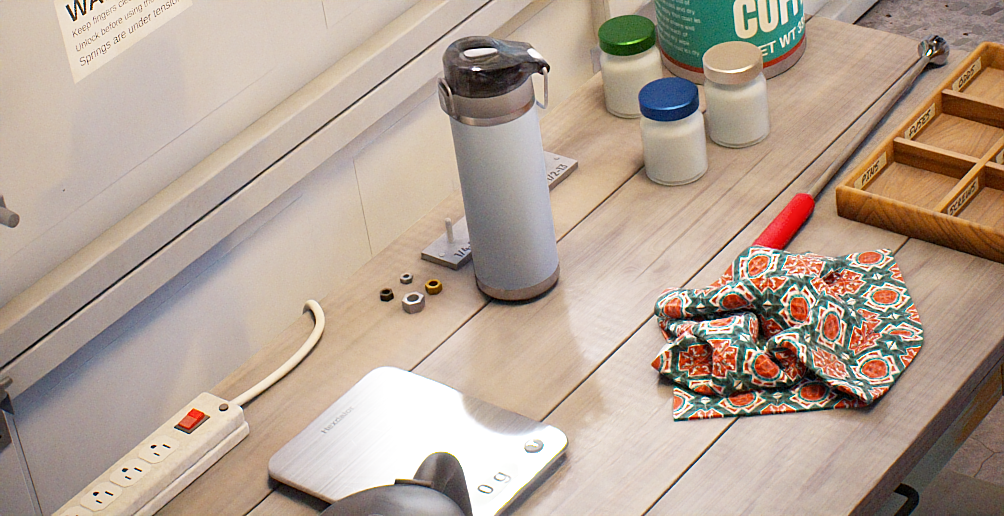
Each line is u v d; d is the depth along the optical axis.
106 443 2.999
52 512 2.948
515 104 2.195
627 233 2.370
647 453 2.081
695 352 2.143
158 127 2.959
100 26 2.847
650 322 2.241
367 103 3.205
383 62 3.213
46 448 2.918
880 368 2.119
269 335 3.201
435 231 2.423
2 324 2.783
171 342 3.055
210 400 2.182
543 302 2.293
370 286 2.358
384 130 3.304
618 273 2.315
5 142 2.768
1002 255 2.229
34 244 2.837
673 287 2.241
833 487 2.006
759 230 2.341
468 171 2.235
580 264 2.337
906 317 2.182
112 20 2.861
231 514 2.092
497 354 2.234
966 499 2.748
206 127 3.027
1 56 2.737
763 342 2.183
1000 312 2.173
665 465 2.063
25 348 2.808
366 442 2.122
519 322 2.272
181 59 2.966
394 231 3.365
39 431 2.903
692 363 2.148
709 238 2.342
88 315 2.878
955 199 2.288
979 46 2.504
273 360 2.277
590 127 2.547
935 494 2.764
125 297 2.921
